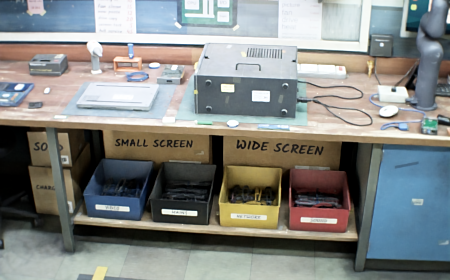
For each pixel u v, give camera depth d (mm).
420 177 2638
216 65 2703
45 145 3121
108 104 2726
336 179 3188
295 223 2939
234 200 3107
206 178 3261
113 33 3173
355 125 2613
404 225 2765
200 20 3096
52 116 2683
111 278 2872
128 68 3144
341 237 2914
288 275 2903
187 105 2773
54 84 2989
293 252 3054
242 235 2963
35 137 3101
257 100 2633
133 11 3106
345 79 3044
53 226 3225
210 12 3071
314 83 2997
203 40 3124
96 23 3155
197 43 3135
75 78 3052
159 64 3174
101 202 2991
